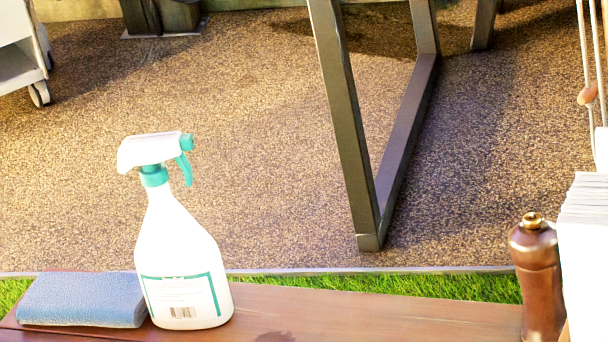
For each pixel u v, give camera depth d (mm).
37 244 3677
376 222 3365
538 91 3856
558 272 1767
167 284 1953
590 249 1507
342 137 3257
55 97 4297
